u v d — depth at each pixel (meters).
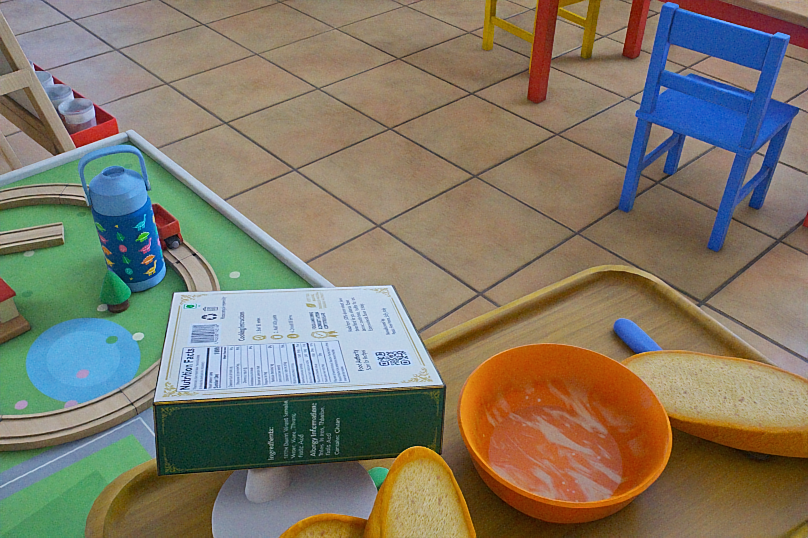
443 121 2.405
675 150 2.136
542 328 0.593
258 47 2.808
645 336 0.575
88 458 0.861
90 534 0.443
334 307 0.451
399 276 1.833
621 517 0.468
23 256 1.132
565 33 2.935
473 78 2.636
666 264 1.878
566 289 0.614
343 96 2.525
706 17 1.683
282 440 0.362
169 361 0.381
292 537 0.303
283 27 2.949
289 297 0.462
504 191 2.115
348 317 0.439
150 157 1.345
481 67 2.702
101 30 2.910
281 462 0.366
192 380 0.364
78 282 1.089
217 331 0.415
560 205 2.064
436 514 0.334
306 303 0.455
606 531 0.461
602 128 2.383
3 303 0.993
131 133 1.383
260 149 2.266
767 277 1.845
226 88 2.560
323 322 0.431
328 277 1.827
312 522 0.310
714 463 0.499
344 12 3.069
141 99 2.494
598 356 0.511
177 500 0.474
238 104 2.476
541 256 1.899
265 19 3.007
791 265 1.880
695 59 2.770
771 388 0.507
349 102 2.494
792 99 2.547
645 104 1.860
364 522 0.330
